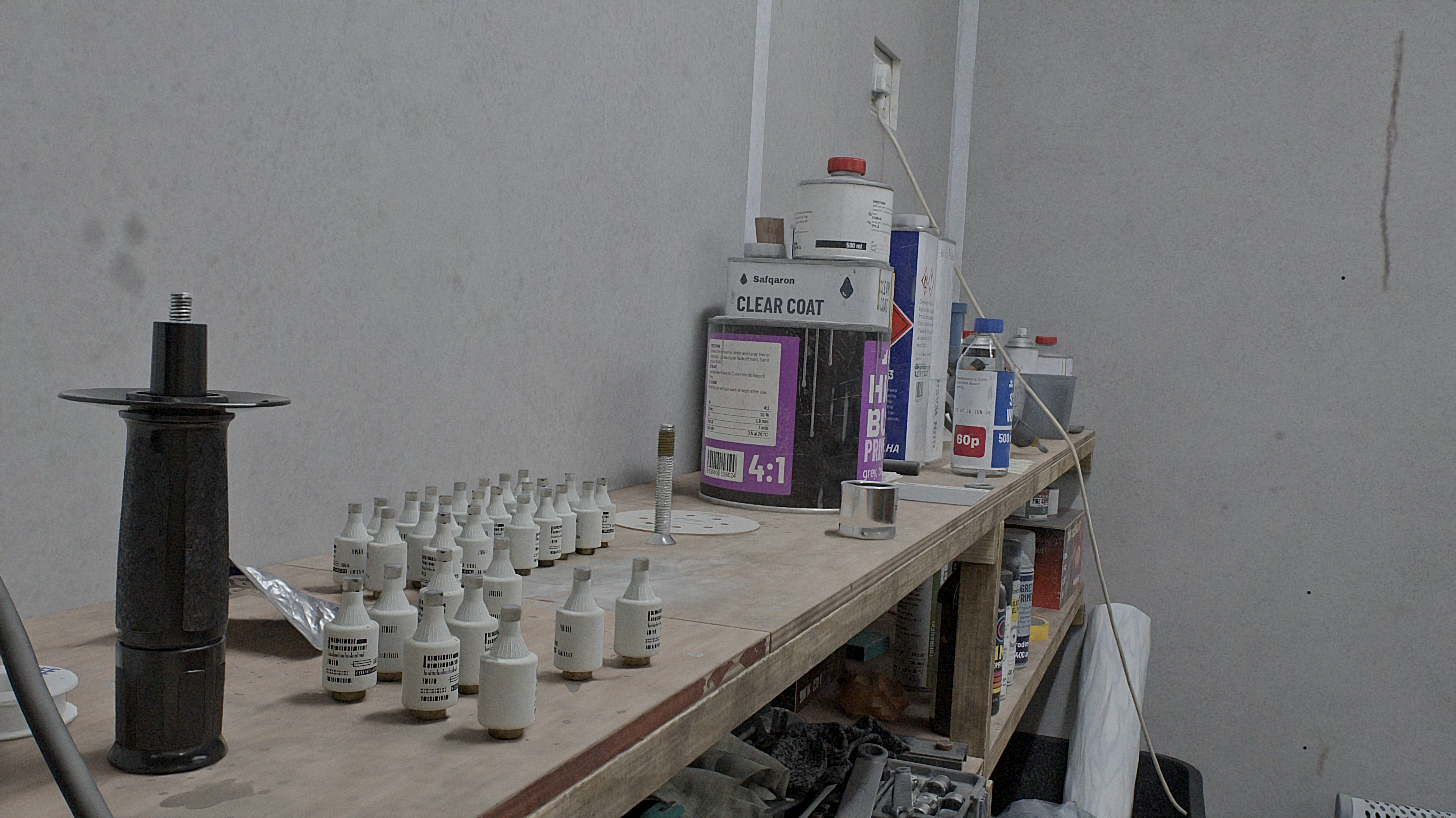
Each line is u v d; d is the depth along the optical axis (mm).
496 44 992
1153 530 2558
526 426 1079
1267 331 2470
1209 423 2514
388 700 528
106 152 655
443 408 960
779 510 1146
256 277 763
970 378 1533
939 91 2501
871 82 2027
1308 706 2472
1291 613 2476
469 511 741
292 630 634
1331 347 2433
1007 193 2630
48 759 303
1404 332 2389
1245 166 2472
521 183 1042
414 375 922
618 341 1234
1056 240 2600
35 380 625
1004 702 1700
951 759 1400
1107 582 2593
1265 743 2502
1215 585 2522
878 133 2090
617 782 511
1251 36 2459
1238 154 2475
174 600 430
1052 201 2600
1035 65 2601
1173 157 2517
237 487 761
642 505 1145
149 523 427
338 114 823
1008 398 1536
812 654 762
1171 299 2529
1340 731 2455
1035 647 2022
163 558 428
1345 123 2409
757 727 1356
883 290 1369
